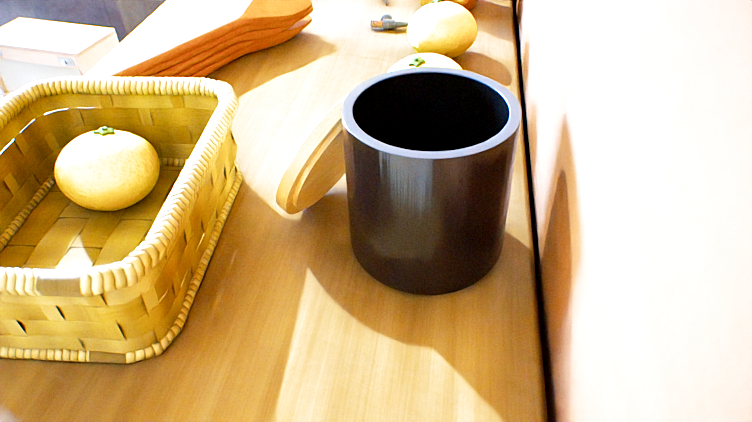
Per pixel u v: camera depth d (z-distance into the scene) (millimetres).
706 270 139
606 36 254
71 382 325
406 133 396
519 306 356
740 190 125
